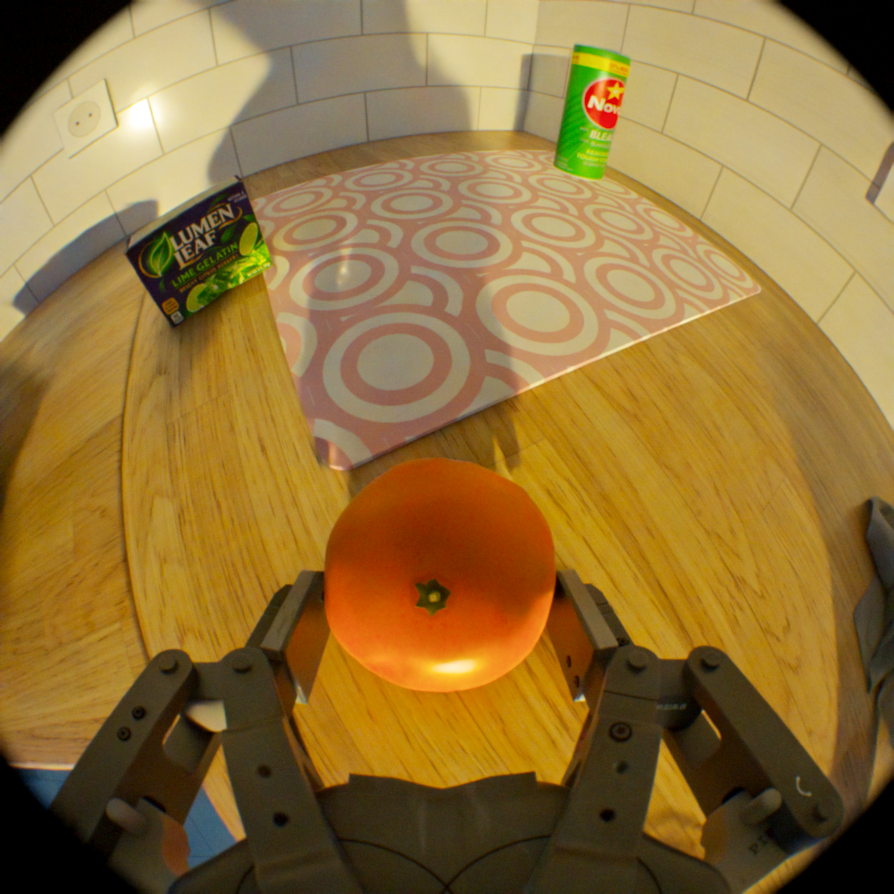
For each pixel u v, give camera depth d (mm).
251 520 130
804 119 120
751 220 263
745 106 170
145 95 160
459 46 305
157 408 156
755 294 248
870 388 201
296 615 78
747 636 109
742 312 226
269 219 257
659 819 70
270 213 265
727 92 175
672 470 149
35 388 164
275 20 170
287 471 142
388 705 100
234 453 145
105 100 121
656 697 52
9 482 119
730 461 153
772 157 188
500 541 83
